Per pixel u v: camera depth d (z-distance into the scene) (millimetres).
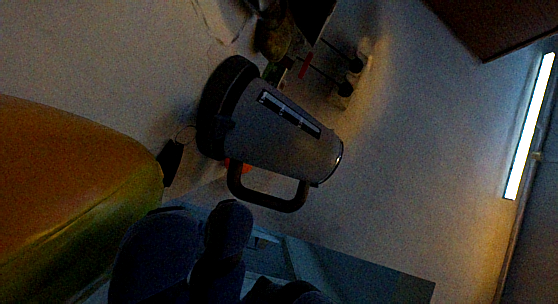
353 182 526
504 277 783
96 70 56
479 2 539
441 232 659
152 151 103
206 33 102
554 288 698
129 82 69
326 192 497
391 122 568
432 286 662
